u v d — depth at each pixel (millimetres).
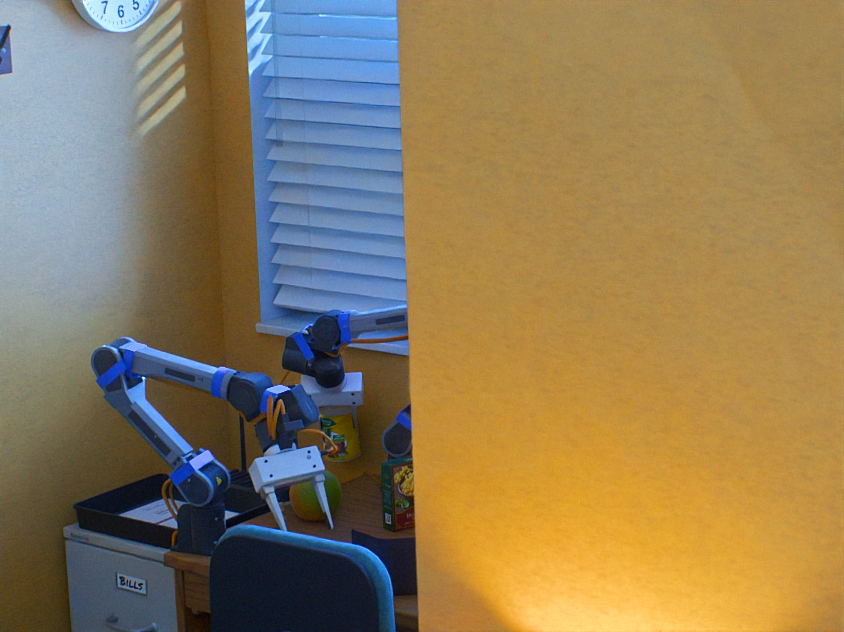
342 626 3654
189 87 4638
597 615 2413
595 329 2340
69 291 4436
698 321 2258
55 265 4398
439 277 2457
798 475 2220
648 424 2321
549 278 2364
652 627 2370
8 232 4293
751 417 2241
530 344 2397
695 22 2191
